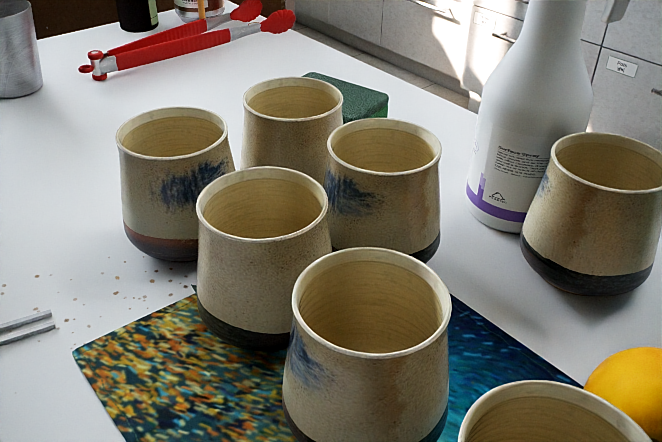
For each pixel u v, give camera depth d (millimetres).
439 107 651
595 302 421
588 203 378
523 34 422
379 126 435
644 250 391
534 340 394
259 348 360
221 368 372
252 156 462
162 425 341
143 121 441
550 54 411
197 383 363
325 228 352
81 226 484
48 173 544
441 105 655
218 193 372
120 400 353
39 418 345
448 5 2218
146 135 449
